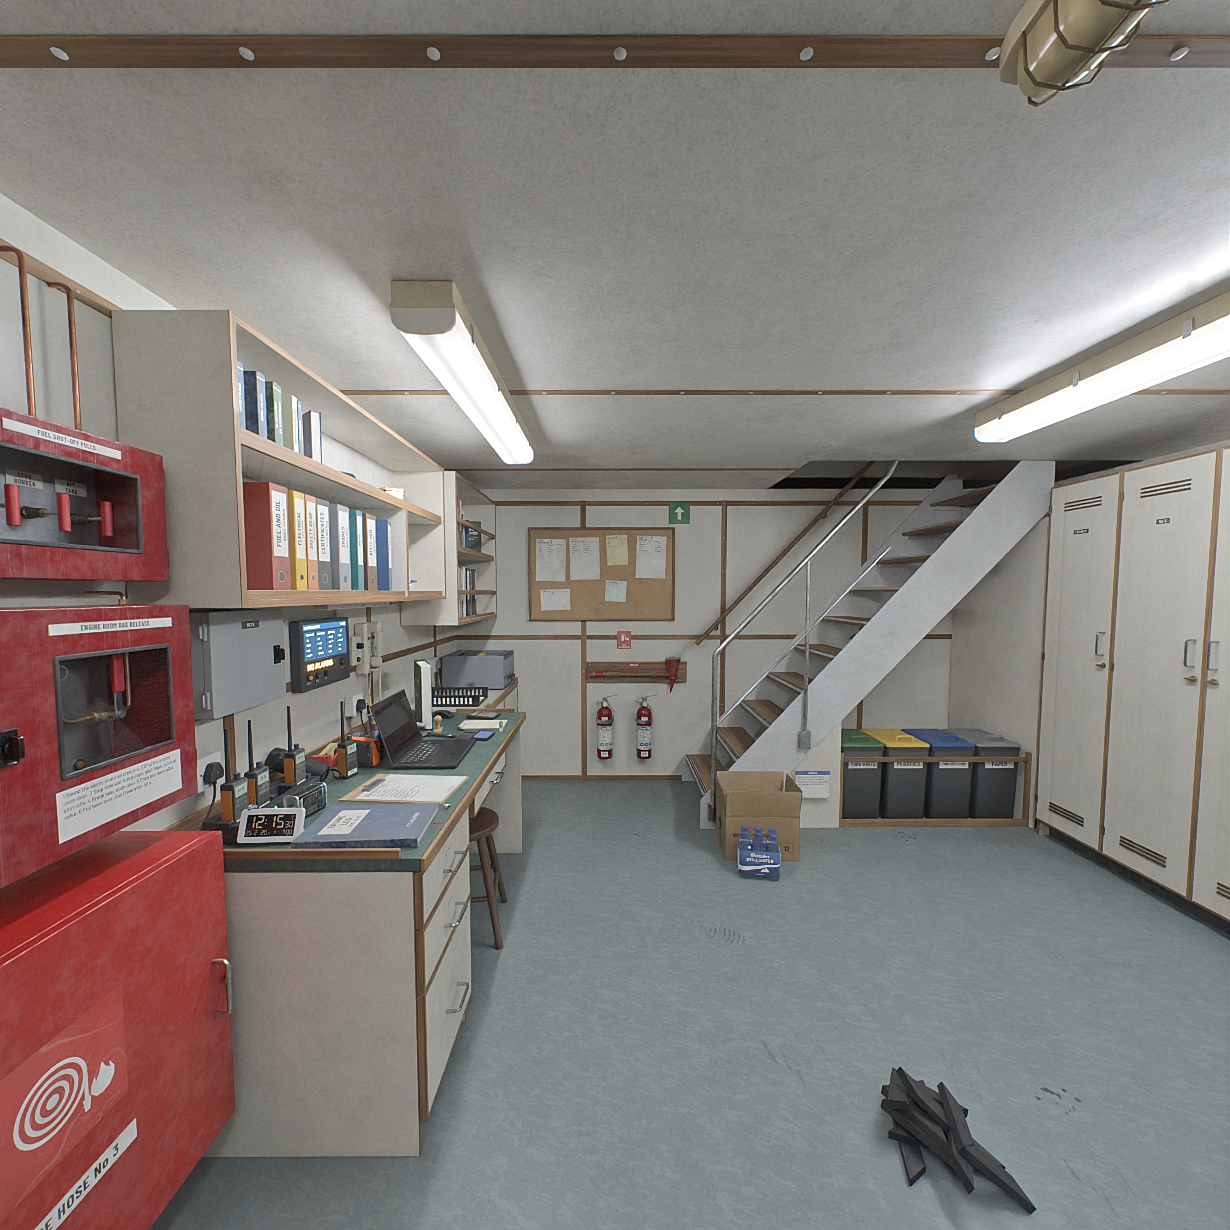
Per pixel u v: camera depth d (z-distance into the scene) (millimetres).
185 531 1184
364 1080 1265
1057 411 1774
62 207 984
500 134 828
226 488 1178
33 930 816
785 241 1082
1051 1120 1362
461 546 2865
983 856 2718
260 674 1520
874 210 995
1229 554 2032
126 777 995
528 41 685
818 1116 1373
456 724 2474
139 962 955
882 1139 1316
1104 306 1331
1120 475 2464
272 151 860
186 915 1061
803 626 3756
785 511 3706
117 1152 911
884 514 3708
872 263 1155
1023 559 3100
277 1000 1252
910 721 3799
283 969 1247
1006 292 1268
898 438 2479
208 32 677
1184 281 1224
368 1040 1258
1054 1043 1594
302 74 732
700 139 838
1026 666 3078
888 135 831
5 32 677
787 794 2639
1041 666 2981
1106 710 2535
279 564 1381
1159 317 1385
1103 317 1385
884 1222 1143
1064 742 2770
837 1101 1414
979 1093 1436
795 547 3721
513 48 693
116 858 1036
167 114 793
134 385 1164
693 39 682
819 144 848
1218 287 1248
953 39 683
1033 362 1657
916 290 1259
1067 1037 1616
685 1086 1457
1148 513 2337
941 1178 1228
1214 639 2083
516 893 2390
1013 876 2528
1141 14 577
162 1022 1004
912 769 3085
